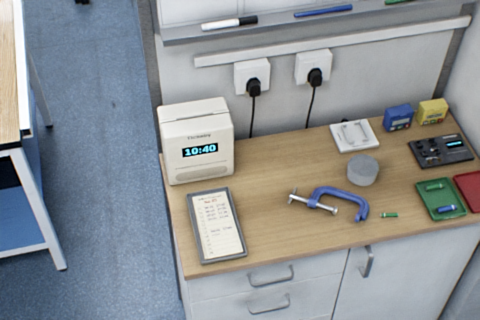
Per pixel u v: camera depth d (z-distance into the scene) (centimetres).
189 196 164.1
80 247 259.9
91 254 257.8
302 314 188.1
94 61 332.9
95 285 248.8
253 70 158.1
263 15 148.4
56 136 299.1
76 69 329.0
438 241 172.4
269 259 152.6
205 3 142.6
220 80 163.0
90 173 284.8
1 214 242.5
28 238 235.6
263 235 156.8
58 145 295.5
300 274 169.1
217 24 143.8
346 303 189.1
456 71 178.0
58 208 272.5
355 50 165.6
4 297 245.5
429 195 164.3
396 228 158.1
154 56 152.1
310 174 169.1
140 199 275.5
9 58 216.5
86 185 280.4
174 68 156.6
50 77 325.1
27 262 255.4
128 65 330.9
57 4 364.3
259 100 171.7
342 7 148.4
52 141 297.1
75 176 283.7
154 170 285.8
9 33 225.0
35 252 258.4
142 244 260.8
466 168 170.4
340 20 148.4
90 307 242.8
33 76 277.1
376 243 165.6
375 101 182.7
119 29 349.8
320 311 189.3
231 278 162.5
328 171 169.8
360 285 182.1
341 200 163.6
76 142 296.6
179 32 144.4
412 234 158.9
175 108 158.3
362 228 158.1
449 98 184.5
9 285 248.8
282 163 171.6
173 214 160.9
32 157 260.7
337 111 182.3
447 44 171.6
